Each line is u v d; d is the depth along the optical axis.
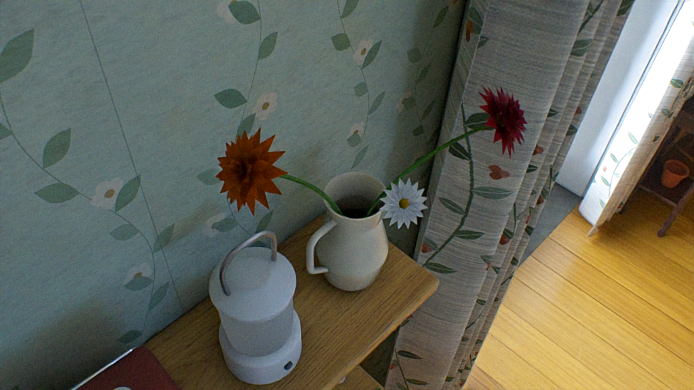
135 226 0.574
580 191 2.577
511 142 0.569
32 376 0.581
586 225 2.481
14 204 0.456
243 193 0.494
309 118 0.693
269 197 0.724
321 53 0.641
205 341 0.699
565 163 2.557
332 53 0.656
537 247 2.388
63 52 0.417
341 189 0.706
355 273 0.709
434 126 0.975
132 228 0.572
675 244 2.425
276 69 0.600
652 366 2.031
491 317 1.543
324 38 0.630
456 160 0.907
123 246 0.577
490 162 0.875
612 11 0.793
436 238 1.048
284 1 0.554
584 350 2.068
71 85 0.436
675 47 1.848
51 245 0.507
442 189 0.962
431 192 0.907
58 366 0.603
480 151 0.870
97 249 0.552
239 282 0.564
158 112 0.515
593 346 2.080
